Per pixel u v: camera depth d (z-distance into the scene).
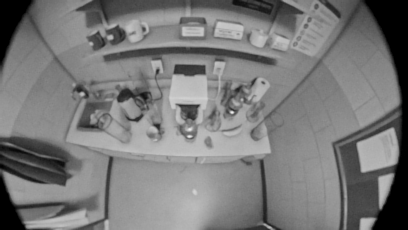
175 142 0.771
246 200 1.339
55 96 0.559
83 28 0.402
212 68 0.828
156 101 0.909
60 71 0.568
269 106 1.280
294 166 0.914
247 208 1.285
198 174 1.492
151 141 0.762
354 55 0.282
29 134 0.308
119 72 0.805
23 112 0.257
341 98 0.455
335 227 0.272
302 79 0.826
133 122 0.815
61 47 0.438
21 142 0.230
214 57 0.738
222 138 0.802
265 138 0.817
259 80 0.773
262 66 0.774
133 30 0.383
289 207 0.829
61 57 0.509
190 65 0.641
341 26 0.284
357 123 0.331
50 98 0.507
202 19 0.451
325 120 0.610
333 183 0.447
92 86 0.870
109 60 0.682
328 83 0.558
